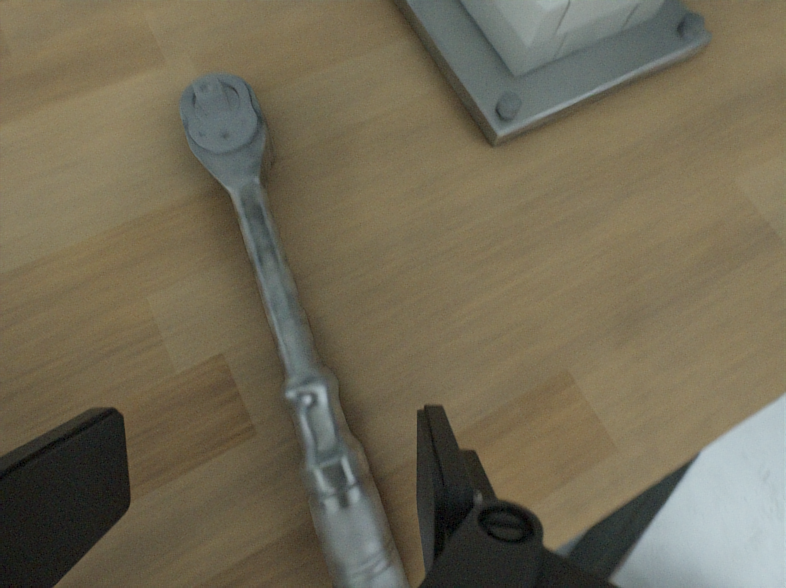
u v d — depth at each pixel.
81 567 0.153
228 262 0.188
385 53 0.224
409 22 0.230
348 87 0.217
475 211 0.200
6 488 0.072
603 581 0.058
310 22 0.227
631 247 0.198
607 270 0.194
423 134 0.211
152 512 0.159
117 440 0.103
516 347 0.183
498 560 0.056
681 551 0.245
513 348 0.182
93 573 0.153
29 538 0.077
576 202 0.204
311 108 0.212
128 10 0.224
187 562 0.155
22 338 0.175
